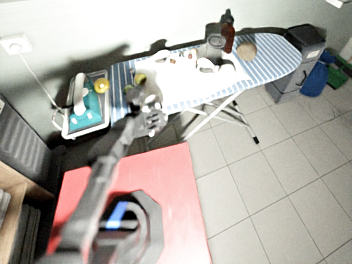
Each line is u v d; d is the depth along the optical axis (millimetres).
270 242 1145
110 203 603
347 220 1233
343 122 1748
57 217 580
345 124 1734
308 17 1649
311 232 1184
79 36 1014
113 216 494
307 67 1579
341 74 2127
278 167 1452
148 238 516
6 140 889
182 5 1127
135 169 684
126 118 497
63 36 983
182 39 1285
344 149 1568
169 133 1620
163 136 1600
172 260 522
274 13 1460
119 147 433
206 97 907
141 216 530
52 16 907
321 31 1864
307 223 1215
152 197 625
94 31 1027
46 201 1123
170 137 1595
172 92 921
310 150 1553
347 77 2084
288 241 1151
